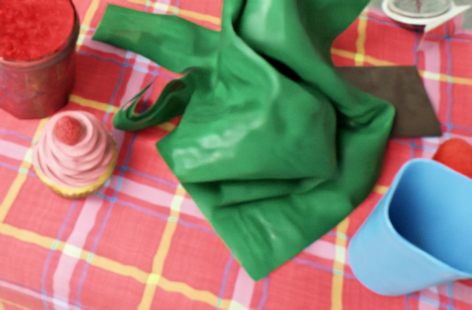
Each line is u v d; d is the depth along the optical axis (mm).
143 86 543
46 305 505
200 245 461
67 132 433
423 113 520
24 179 492
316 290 443
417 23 550
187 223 472
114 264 452
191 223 472
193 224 472
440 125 521
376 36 576
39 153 467
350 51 566
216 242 463
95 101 534
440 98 536
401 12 559
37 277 463
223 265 452
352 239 453
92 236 464
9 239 464
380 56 563
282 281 447
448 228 417
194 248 460
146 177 494
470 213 398
